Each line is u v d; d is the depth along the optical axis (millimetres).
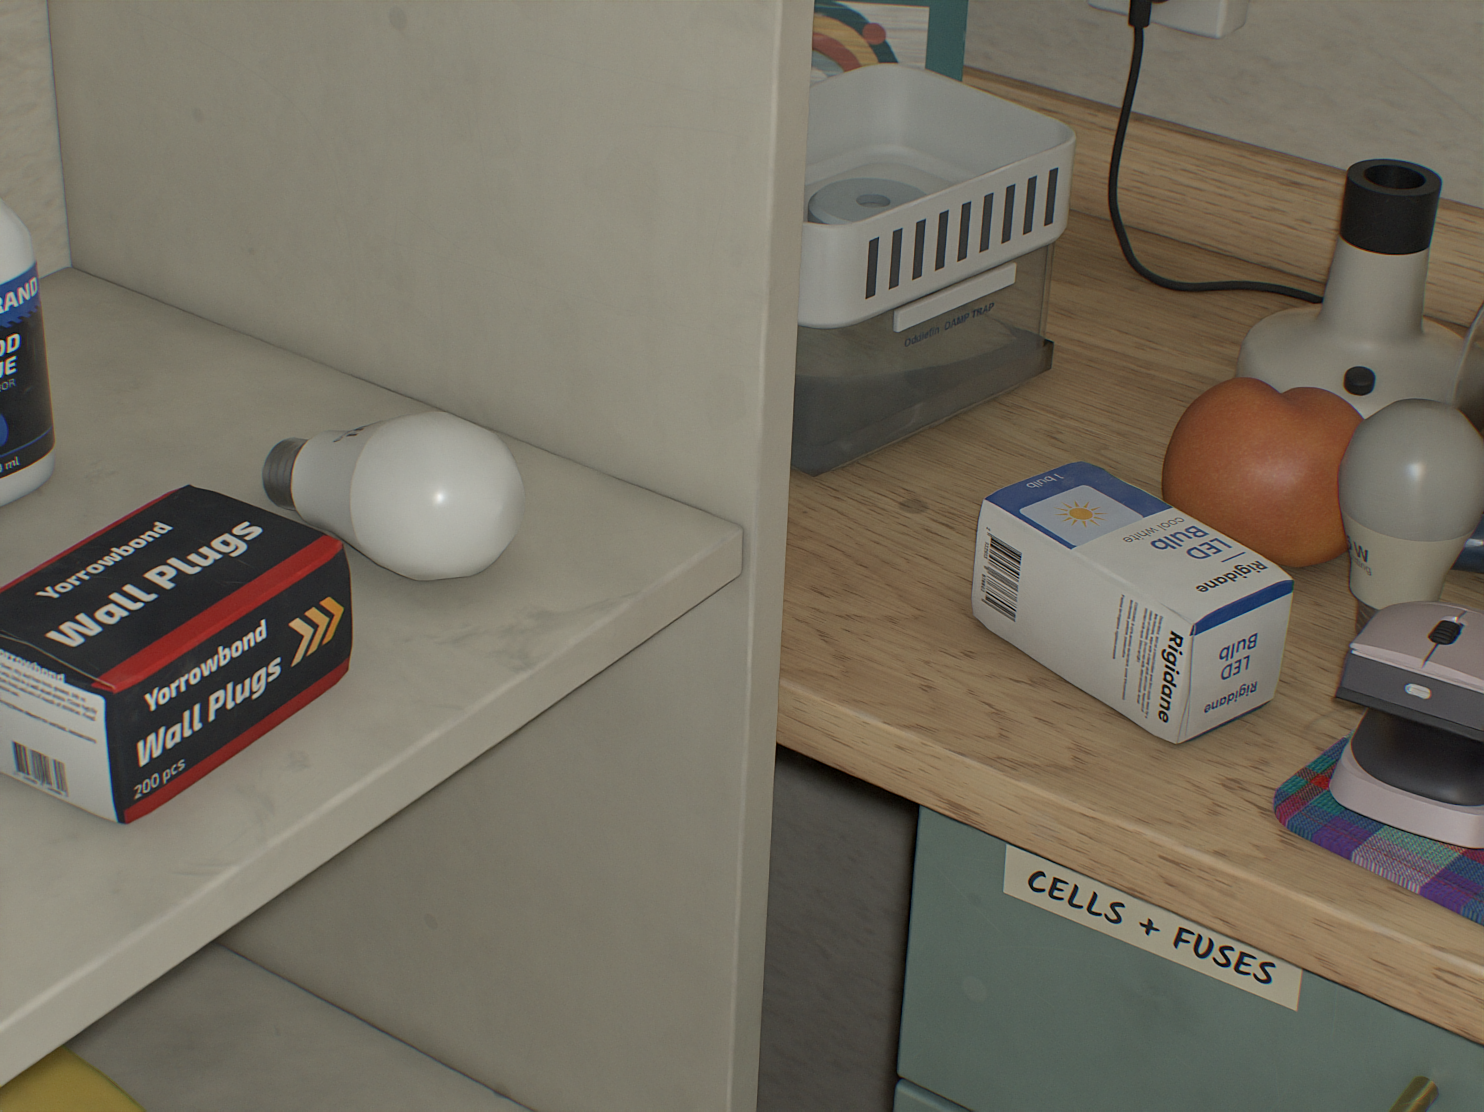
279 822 867
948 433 1312
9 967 803
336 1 1049
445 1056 1281
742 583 1048
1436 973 995
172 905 831
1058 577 1115
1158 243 1506
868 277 1223
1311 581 1208
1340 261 1307
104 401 1100
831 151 1371
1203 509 1194
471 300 1072
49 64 1162
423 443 960
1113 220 1480
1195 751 1094
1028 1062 1176
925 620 1170
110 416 1089
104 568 894
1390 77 1416
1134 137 1497
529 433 1083
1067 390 1354
